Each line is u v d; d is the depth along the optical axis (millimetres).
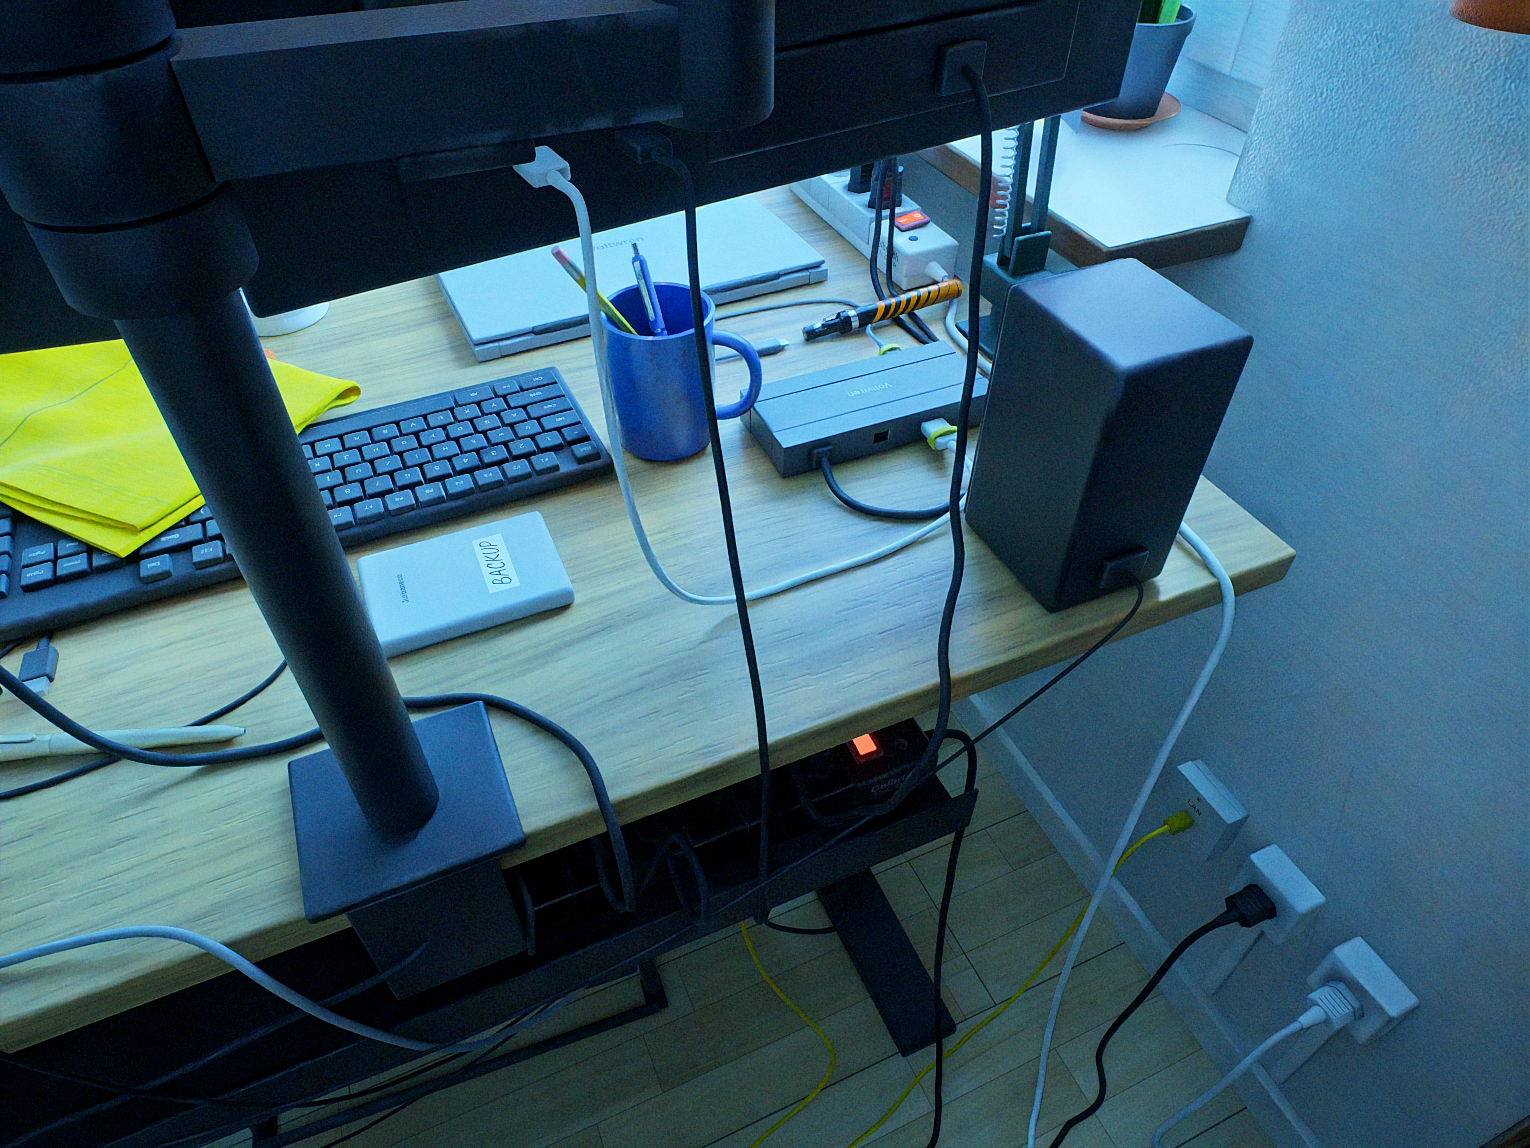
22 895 452
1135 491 528
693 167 482
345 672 387
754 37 287
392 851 458
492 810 474
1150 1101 1074
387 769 432
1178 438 513
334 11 380
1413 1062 851
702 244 886
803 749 530
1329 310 722
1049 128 690
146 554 588
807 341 803
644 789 494
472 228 460
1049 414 521
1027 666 572
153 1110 558
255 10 366
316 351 790
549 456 656
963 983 1167
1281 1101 1019
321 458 654
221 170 262
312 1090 556
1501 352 620
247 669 550
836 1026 1131
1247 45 834
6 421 683
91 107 232
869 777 678
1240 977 1038
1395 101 636
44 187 240
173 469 630
